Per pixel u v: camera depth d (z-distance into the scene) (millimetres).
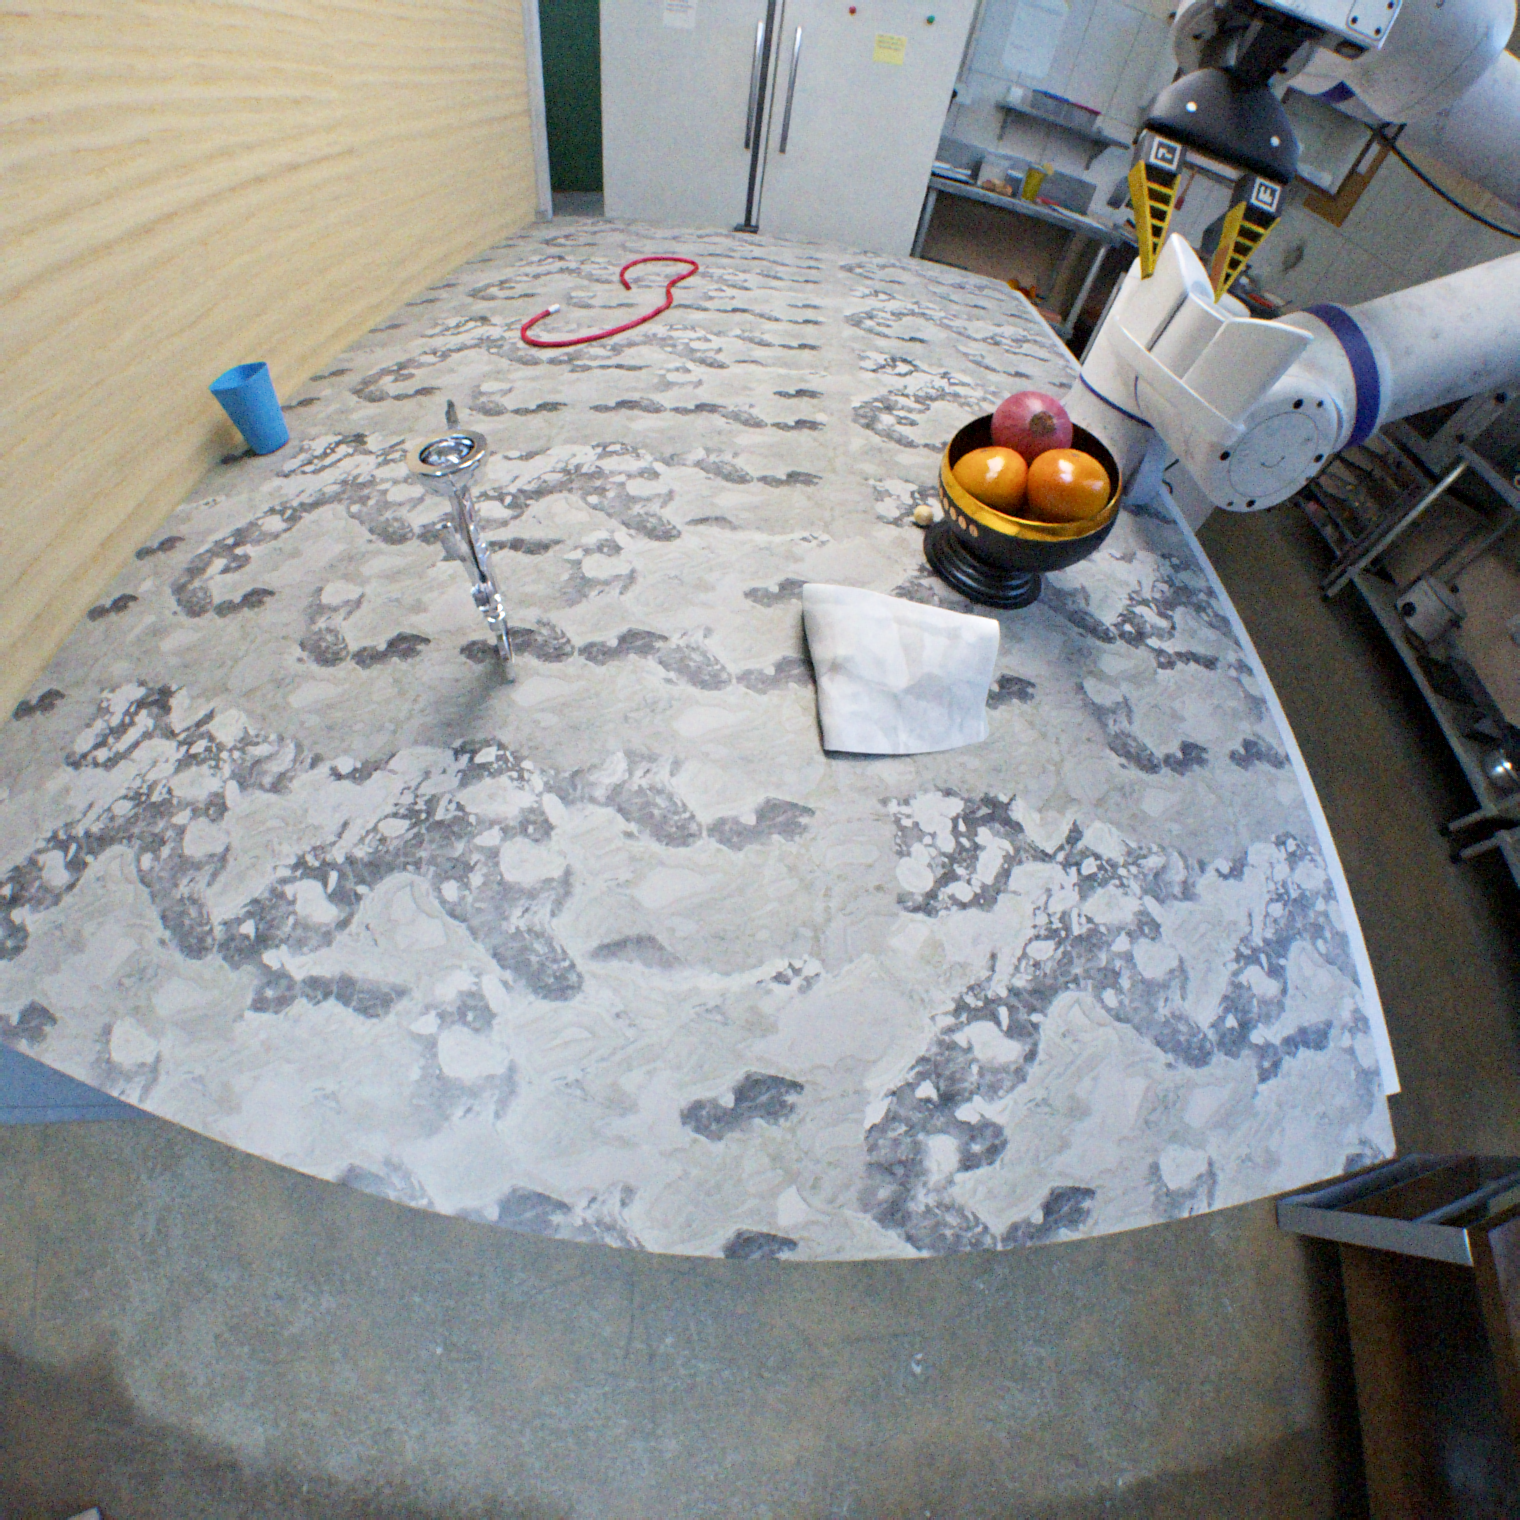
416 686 398
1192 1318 705
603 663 428
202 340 445
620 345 724
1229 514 2269
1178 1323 702
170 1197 622
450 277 876
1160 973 349
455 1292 660
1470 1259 450
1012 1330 707
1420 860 1344
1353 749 1558
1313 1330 672
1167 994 342
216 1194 648
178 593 416
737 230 1170
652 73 1267
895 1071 305
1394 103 201
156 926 275
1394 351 333
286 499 496
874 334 851
